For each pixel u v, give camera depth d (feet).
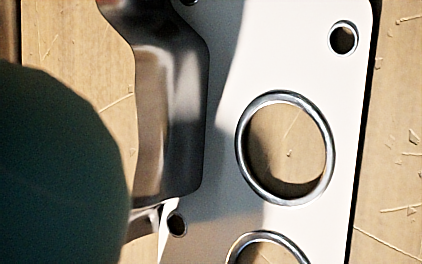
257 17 0.796
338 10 0.732
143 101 0.794
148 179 0.823
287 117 0.802
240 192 0.855
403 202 0.730
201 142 0.875
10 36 1.097
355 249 0.775
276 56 0.789
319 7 0.745
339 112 0.752
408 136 0.715
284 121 0.806
